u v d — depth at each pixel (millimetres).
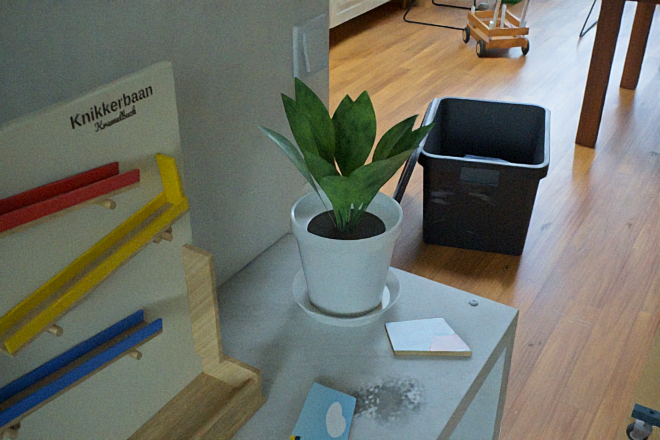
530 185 2339
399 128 921
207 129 949
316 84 1152
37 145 595
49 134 603
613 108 3637
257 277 1085
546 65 4193
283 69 1062
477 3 5372
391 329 969
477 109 2789
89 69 759
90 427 744
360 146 986
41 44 702
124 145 678
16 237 602
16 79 689
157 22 823
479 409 1090
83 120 629
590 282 2374
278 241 1171
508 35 4225
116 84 652
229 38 939
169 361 829
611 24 2976
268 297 1043
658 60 4255
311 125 883
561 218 2722
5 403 630
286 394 877
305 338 966
